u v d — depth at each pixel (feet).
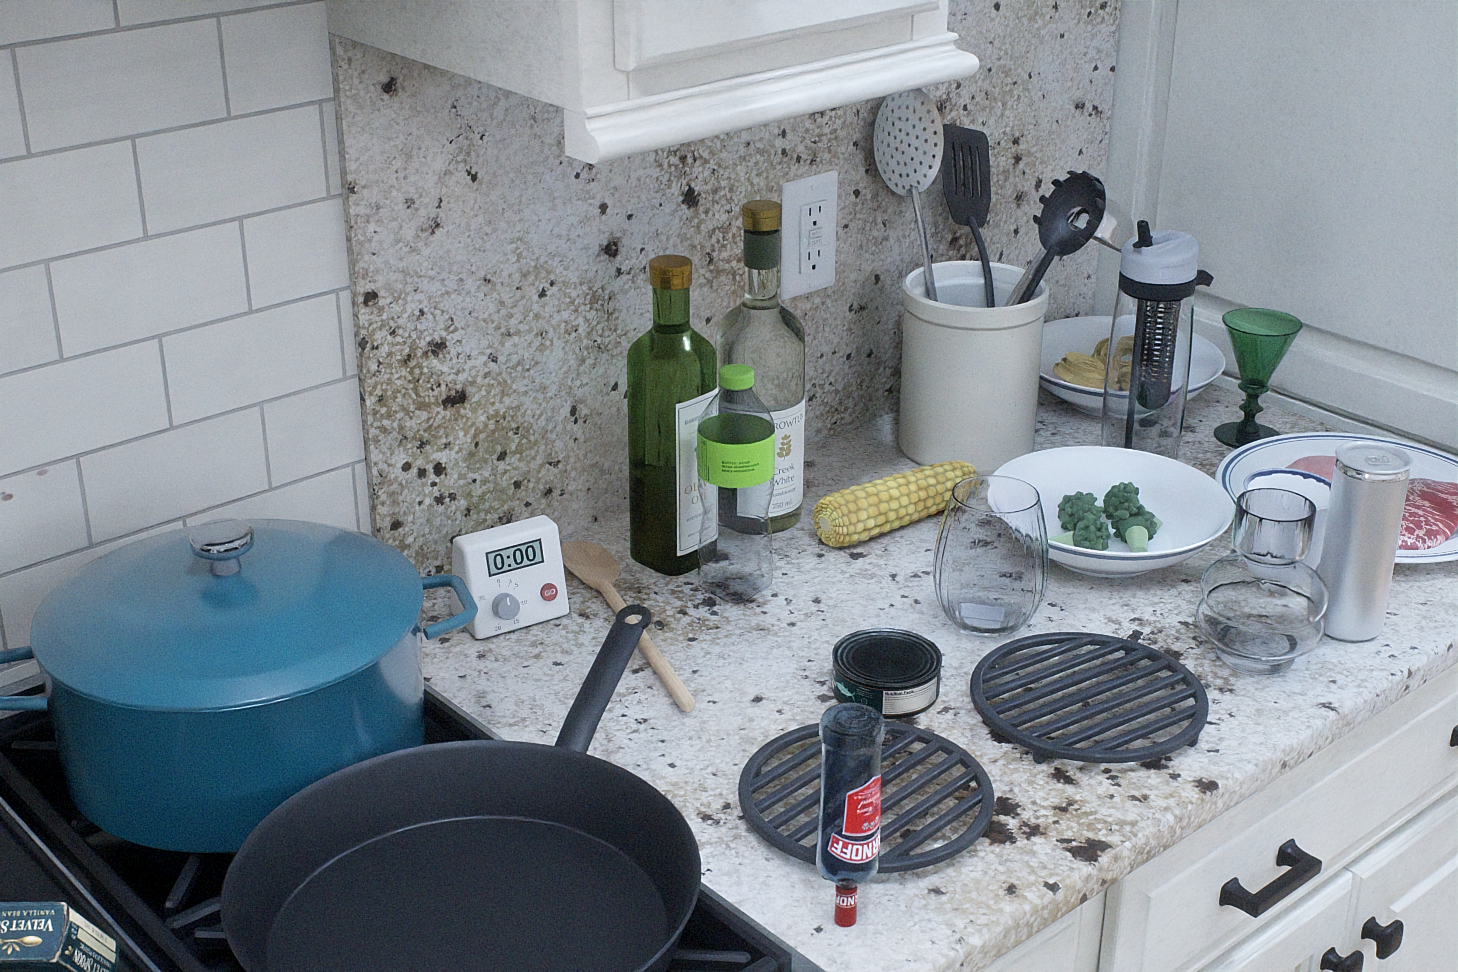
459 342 5.205
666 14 3.953
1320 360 6.436
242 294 4.751
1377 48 5.960
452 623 4.375
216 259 4.672
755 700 4.875
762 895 4.162
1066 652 5.010
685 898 3.757
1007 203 6.566
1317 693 4.912
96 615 4.128
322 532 4.493
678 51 4.008
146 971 3.756
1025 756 4.650
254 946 3.727
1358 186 6.147
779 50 4.290
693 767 4.604
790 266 5.936
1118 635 5.175
